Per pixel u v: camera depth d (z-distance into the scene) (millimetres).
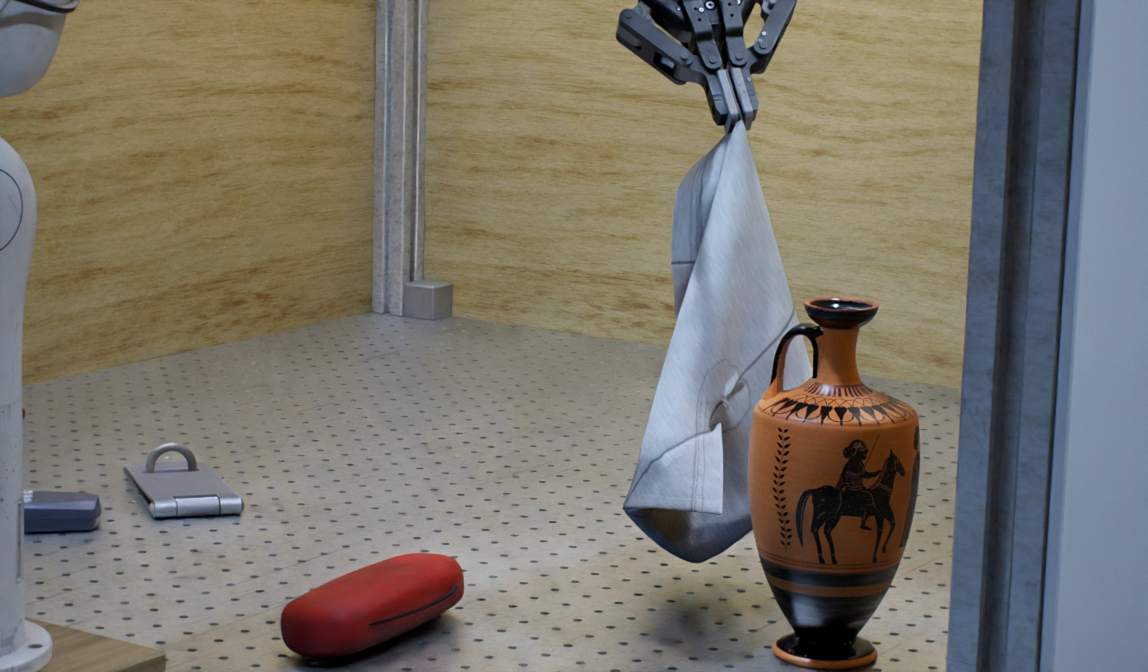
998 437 1014
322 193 2673
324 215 2680
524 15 2658
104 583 1719
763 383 1695
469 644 1609
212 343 2555
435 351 2561
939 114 2421
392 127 2731
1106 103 984
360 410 2278
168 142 2465
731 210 1681
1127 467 1052
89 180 2380
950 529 1924
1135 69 1006
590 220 2649
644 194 2609
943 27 2407
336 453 2112
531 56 2660
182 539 1835
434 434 2192
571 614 1679
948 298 2442
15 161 1437
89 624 1628
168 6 2442
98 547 1807
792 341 1700
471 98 2708
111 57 2385
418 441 2164
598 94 2623
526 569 1783
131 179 2428
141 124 2430
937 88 2419
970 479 1018
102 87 2380
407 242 2741
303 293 2666
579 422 2255
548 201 2674
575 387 2405
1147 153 1028
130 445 2119
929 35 2416
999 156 992
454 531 1878
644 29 1710
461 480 2032
